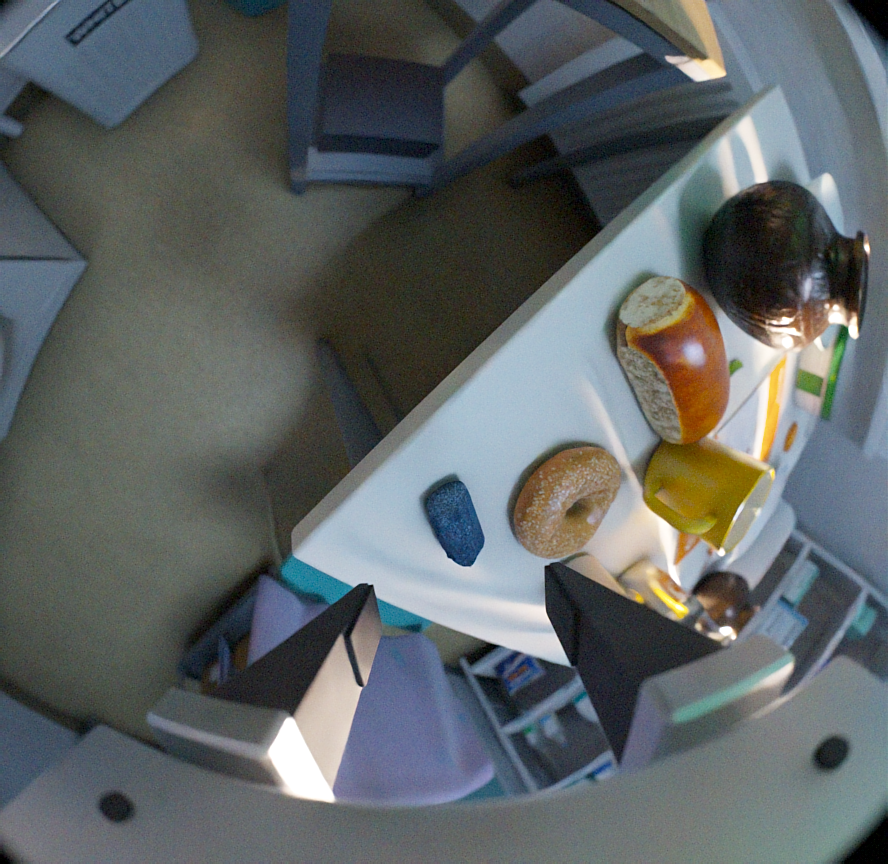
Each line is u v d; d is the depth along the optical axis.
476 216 0.835
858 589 0.665
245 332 0.767
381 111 0.465
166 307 0.672
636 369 0.195
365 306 0.843
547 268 0.961
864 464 0.511
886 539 0.469
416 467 0.188
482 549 0.233
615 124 0.503
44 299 0.447
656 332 0.166
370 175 0.605
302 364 0.846
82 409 0.663
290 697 0.055
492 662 1.576
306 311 0.799
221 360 0.770
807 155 0.251
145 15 0.181
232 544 0.967
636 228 0.175
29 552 0.692
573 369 0.199
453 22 0.535
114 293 0.605
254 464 0.901
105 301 0.601
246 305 0.743
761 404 0.328
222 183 0.605
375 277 0.822
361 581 0.209
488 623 0.278
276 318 0.781
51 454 0.656
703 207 0.187
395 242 0.801
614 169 0.618
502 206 0.844
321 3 0.118
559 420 0.210
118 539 0.821
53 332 0.562
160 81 0.404
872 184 0.158
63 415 0.643
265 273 0.730
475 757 0.466
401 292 0.858
